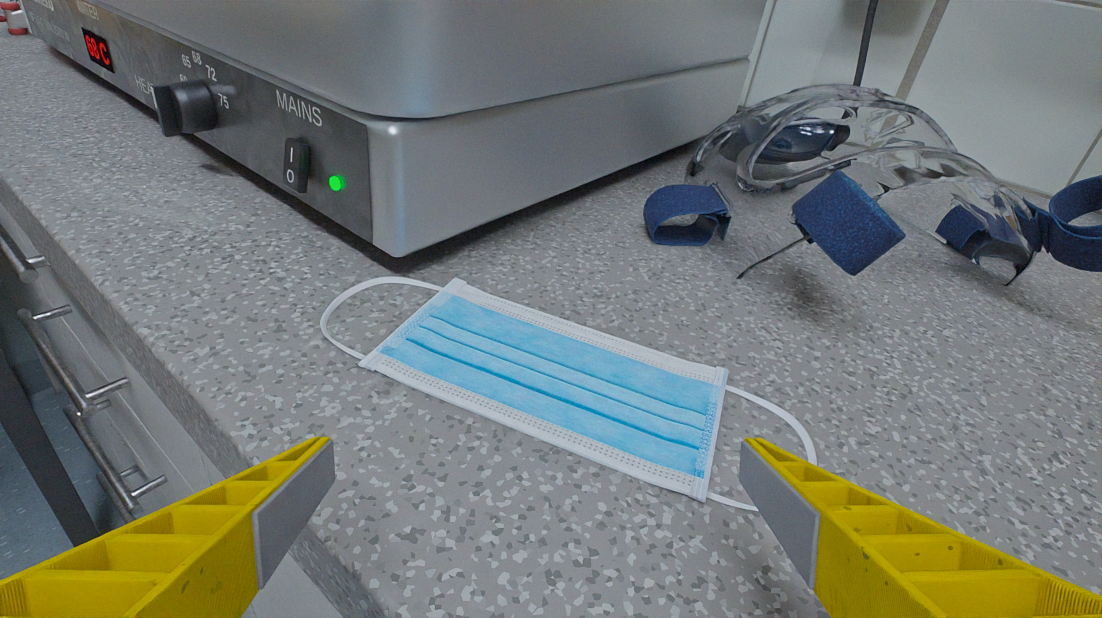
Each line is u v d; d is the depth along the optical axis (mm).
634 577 155
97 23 387
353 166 246
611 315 261
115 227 275
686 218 364
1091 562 175
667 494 180
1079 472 209
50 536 1030
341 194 260
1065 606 76
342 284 257
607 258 307
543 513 169
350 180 251
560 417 202
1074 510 193
